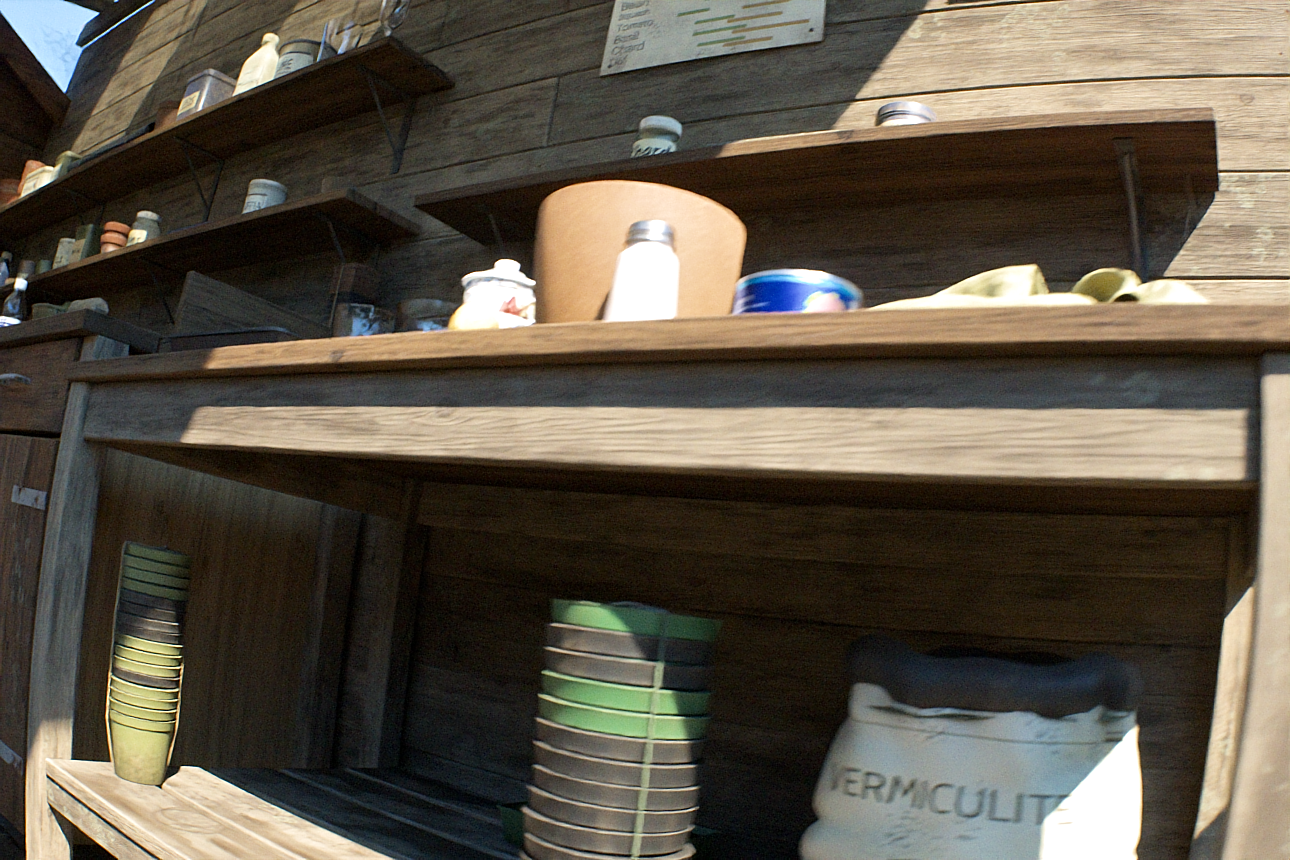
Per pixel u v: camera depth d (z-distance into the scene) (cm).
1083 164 113.2
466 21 193.9
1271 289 106.2
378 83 187.6
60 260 245.7
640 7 168.6
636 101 164.1
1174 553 101.7
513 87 181.1
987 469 53.4
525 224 160.4
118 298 246.7
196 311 139.9
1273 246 106.9
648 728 68.6
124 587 105.4
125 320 241.0
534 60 179.6
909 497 111.5
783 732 126.1
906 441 56.2
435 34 198.2
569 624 72.1
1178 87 117.5
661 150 142.2
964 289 66.6
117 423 102.0
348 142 203.5
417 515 159.5
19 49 293.6
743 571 134.3
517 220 159.0
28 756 99.6
